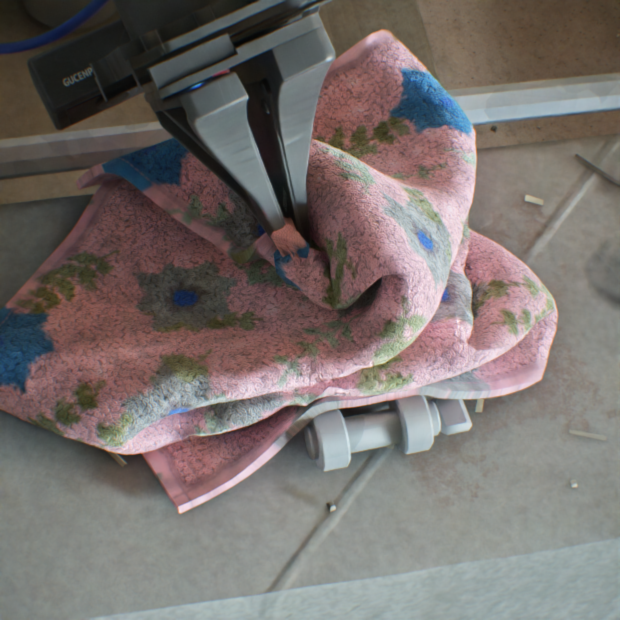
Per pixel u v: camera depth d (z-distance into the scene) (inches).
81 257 26.62
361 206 24.64
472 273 26.79
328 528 25.10
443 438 26.03
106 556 24.62
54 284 26.12
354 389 24.72
